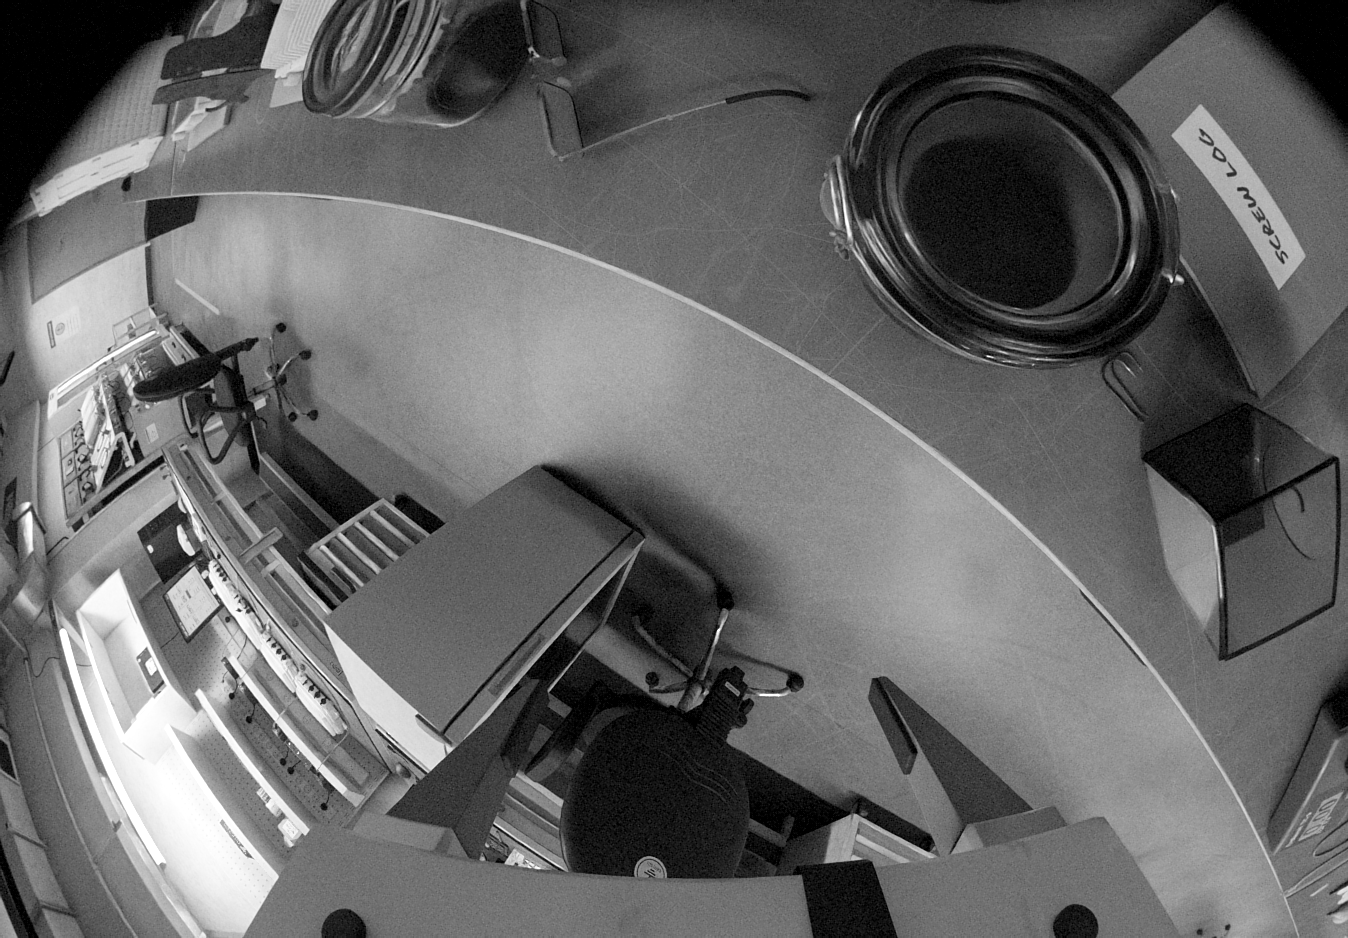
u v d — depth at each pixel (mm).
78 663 890
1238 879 1177
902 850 1733
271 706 1488
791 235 161
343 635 803
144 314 1917
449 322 1162
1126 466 156
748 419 1068
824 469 1074
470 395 1323
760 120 126
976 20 52
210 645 1583
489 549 1120
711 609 1508
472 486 1591
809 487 1120
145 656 1133
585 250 195
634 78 120
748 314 194
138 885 656
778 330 194
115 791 639
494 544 1137
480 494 1601
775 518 1213
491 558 1107
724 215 164
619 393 1146
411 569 976
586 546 1280
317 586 1432
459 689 880
